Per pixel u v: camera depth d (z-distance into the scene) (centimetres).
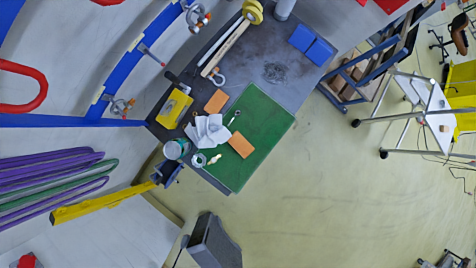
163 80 76.6
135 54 32.2
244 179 56.9
